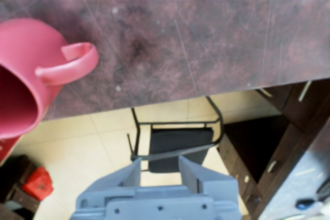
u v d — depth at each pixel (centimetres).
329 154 67.9
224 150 154.2
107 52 20.5
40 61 13.6
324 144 62.6
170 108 136.7
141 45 20.6
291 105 72.6
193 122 96.9
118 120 136.0
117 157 163.5
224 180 9.4
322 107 56.4
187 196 7.7
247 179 119.9
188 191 8.5
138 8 18.2
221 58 23.3
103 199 8.5
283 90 75.6
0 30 12.8
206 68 23.9
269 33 22.1
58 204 199.2
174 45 21.2
